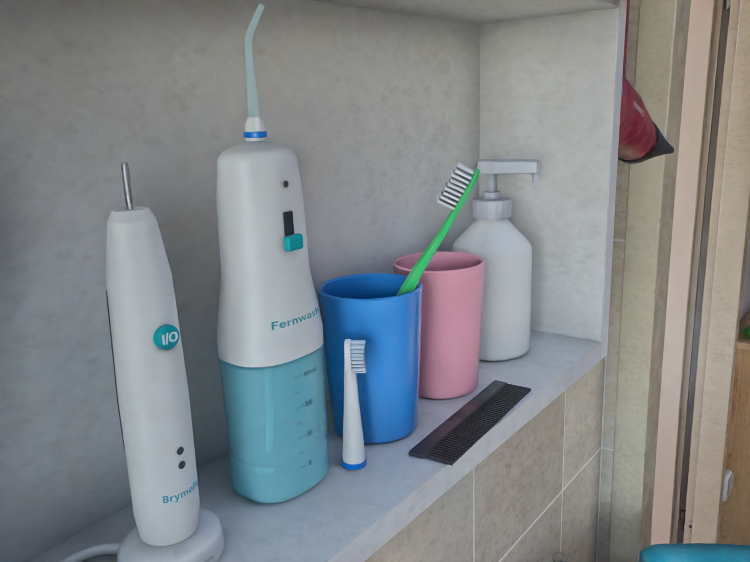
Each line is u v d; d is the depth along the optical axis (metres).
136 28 0.349
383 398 0.427
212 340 0.413
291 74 0.437
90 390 0.353
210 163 0.395
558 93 0.582
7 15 0.300
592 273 0.598
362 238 0.516
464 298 0.479
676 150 0.985
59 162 0.326
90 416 0.355
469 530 0.760
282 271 0.353
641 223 0.983
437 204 0.594
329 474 0.404
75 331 0.343
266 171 0.339
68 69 0.324
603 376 1.065
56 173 0.325
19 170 0.312
